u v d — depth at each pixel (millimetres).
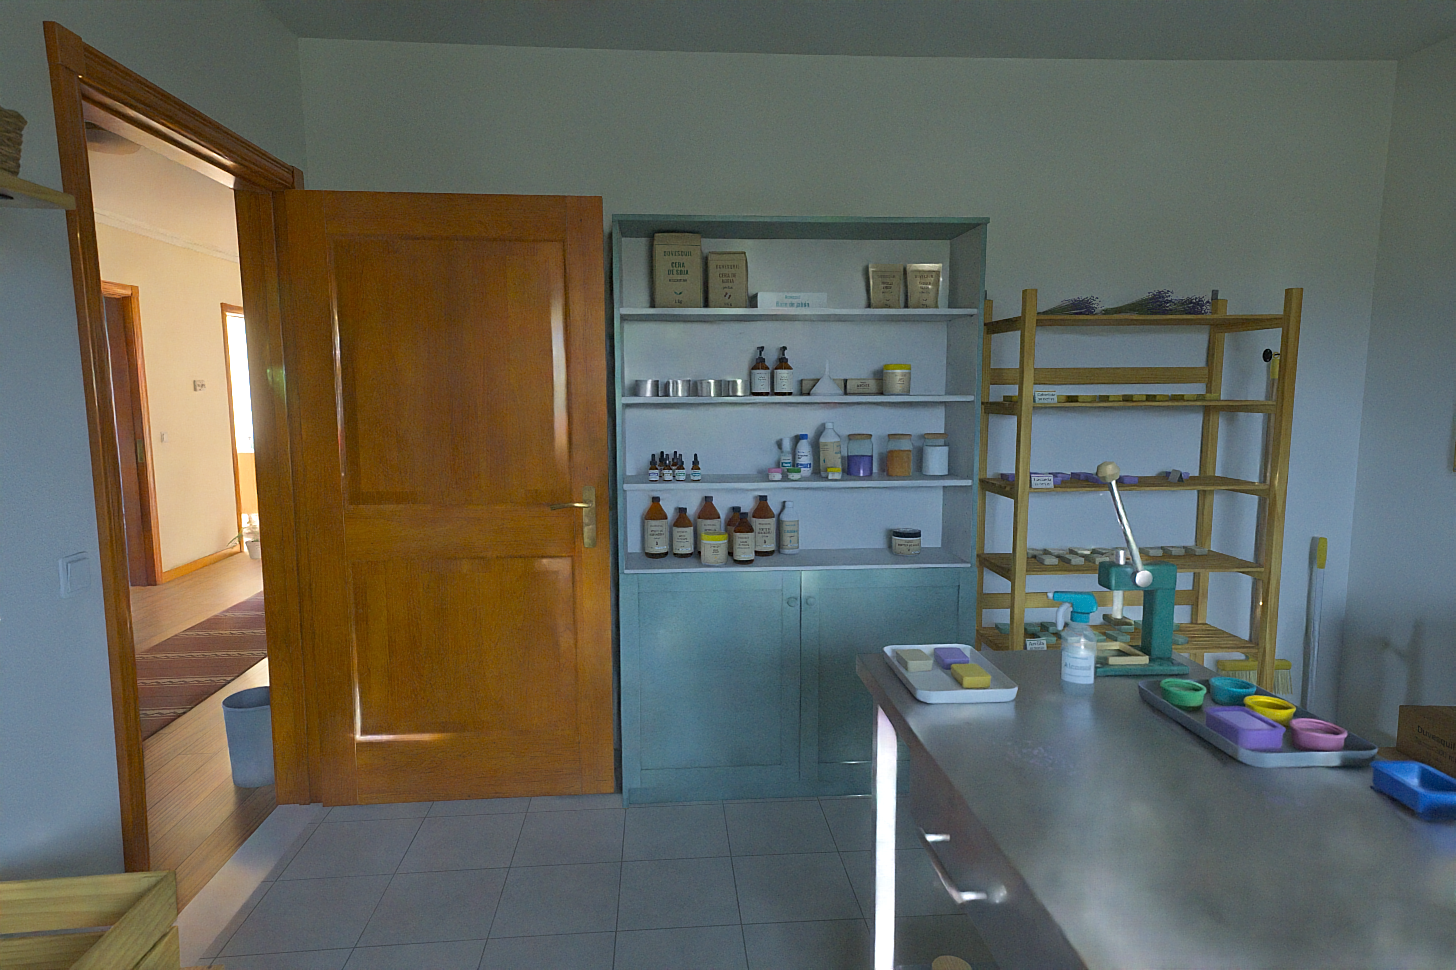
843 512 3175
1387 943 859
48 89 1703
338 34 2839
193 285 6841
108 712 1846
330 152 2916
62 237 1728
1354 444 3318
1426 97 3043
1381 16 2778
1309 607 3383
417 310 2781
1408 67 3114
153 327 6300
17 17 1632
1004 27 2790
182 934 2298
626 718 2869
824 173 3047
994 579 3273
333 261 2750
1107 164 3121
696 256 2874
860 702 2934
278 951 2220
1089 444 3239
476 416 2834
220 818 2898
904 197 3079
